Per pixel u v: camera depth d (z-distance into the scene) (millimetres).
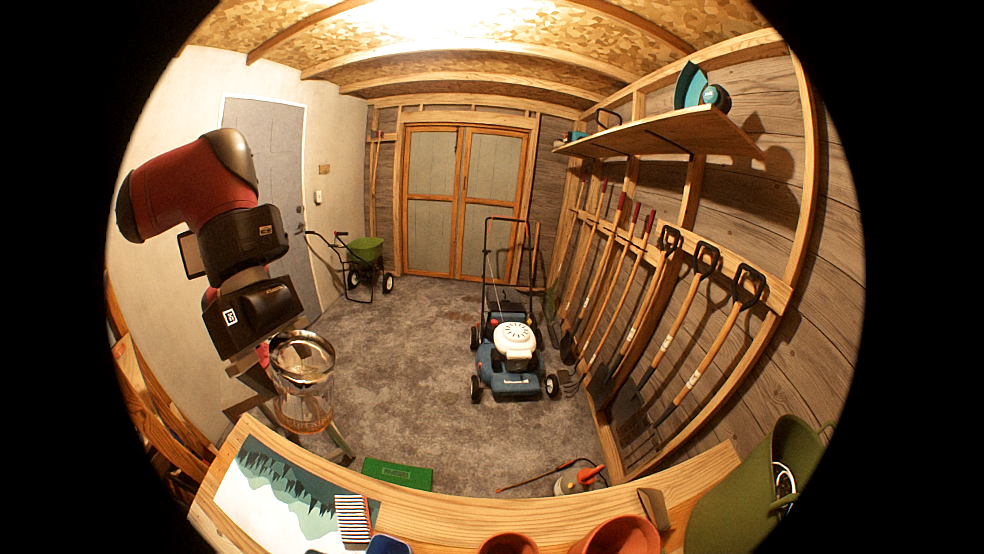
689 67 339
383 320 2146
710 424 487
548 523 266
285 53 612
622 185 1459
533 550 180
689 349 742
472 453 1097
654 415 851
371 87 1552
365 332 1940
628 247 1222
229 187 112
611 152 1298
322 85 1259
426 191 2659
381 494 292
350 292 2519
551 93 1784
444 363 1759
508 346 1492
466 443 1156
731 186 514
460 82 1761
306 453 313
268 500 164
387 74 1450
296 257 1591
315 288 1918
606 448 1072
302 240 1647
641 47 631
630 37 589
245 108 629
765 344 329
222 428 594
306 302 1779
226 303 106
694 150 601
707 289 683
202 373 563
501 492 879
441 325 2205
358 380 1444
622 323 1375
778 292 278
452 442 1151
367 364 1605
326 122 1541
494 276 3108
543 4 540
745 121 336
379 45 929
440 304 2542
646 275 1168
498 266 3044
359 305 2310
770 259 352
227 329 101
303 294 1729
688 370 716
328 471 298
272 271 1306
